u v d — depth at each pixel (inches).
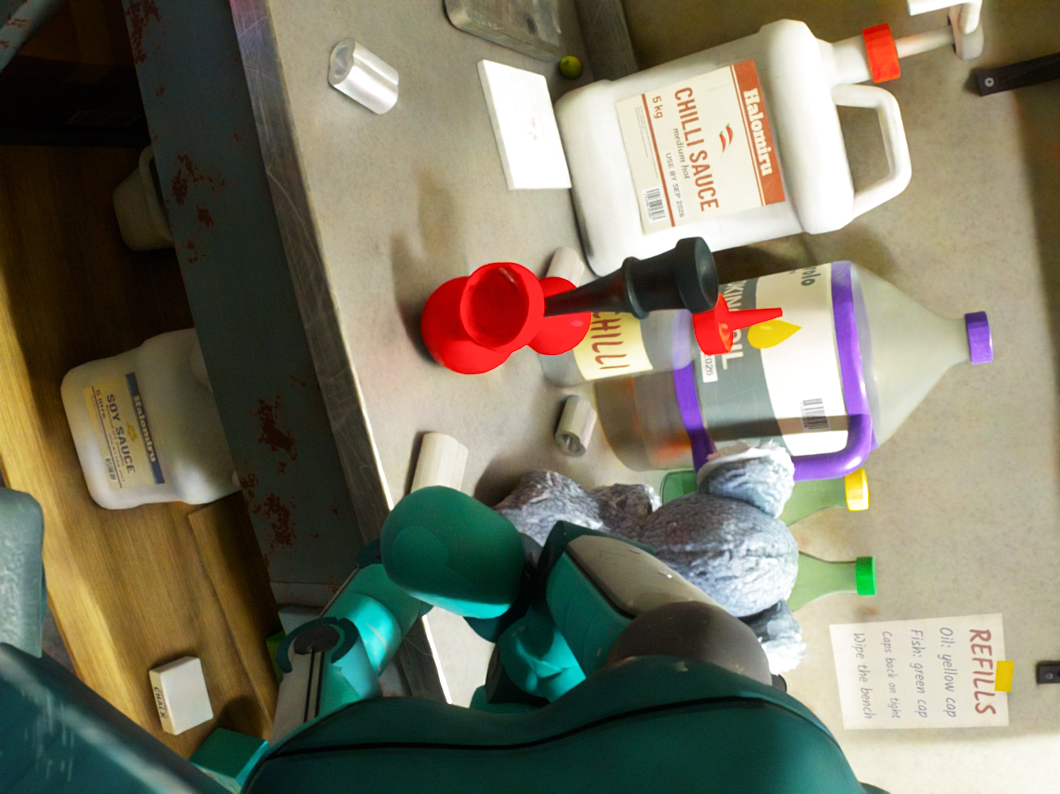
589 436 22.45
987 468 25.87
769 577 15.90
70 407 29.72
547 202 23.78
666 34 27.56
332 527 17.85
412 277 17.12
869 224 25.89
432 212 18.12
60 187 31.10
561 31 26.81
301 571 18.94
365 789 2.42
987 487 26.02
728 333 19.86
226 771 31.45
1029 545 25.67
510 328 14.91
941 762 29.40
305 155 14.43
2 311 28.31
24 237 29.42
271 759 2.63
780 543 16.30
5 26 20.16
